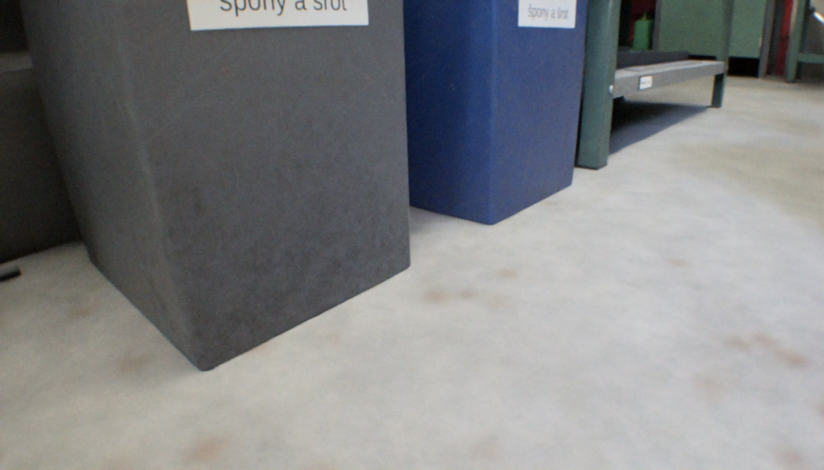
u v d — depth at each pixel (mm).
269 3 280
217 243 296
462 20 476
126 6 223
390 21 355
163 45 242
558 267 438
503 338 337
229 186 292
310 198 341
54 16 298
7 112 463
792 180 678
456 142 534
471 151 524
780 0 2804
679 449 236
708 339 323
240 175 296
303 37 304
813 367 286
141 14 229
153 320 357
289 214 331
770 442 233
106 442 252
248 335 330
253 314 329
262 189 310
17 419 265
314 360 321
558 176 638
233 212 299
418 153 579
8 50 449
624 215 559
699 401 268
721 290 386
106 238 383
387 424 264
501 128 505
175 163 264
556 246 483
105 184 326
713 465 224
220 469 236
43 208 514
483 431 257
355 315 373
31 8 348
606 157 768
